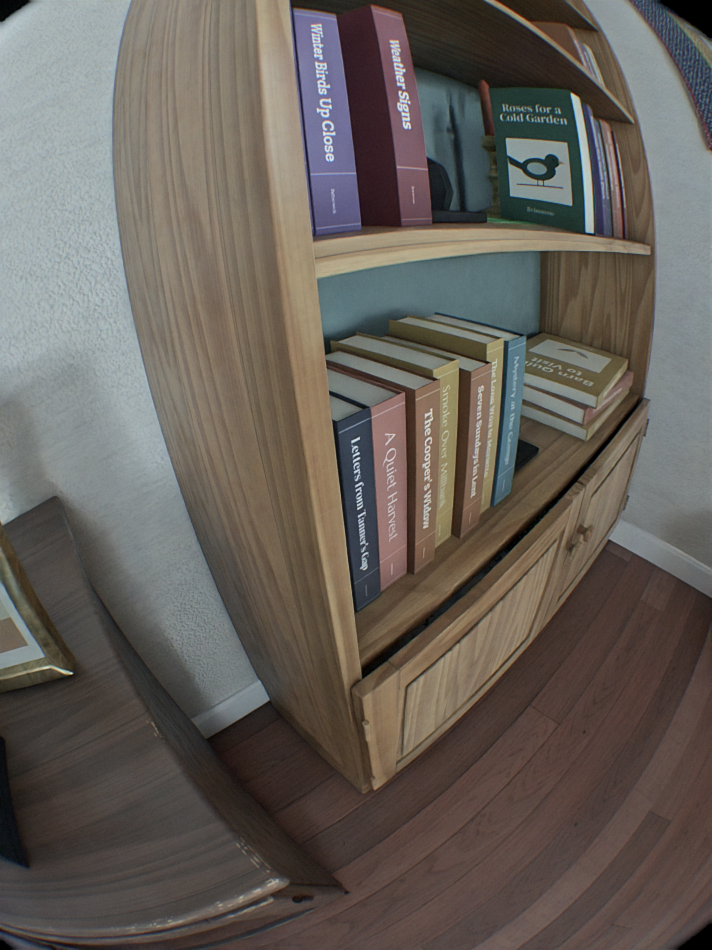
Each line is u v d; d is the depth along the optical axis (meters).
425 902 0.420
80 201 0.303
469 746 0.697
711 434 0.730
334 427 0.324
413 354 0.420
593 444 0.649
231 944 0.320
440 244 0.250
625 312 0.731
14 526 0.363
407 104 0.225
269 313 0.200
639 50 0.227
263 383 0.234
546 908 0.333
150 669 0.606
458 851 0.509
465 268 0.683
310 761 0.705
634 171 0.516
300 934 0.364
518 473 0.603
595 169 0.457
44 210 0.279
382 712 0.405
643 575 0.959
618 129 0.469
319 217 0.234
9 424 0.354
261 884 0.125
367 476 0.364
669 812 0.409
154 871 0.121
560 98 0.293
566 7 0.185
